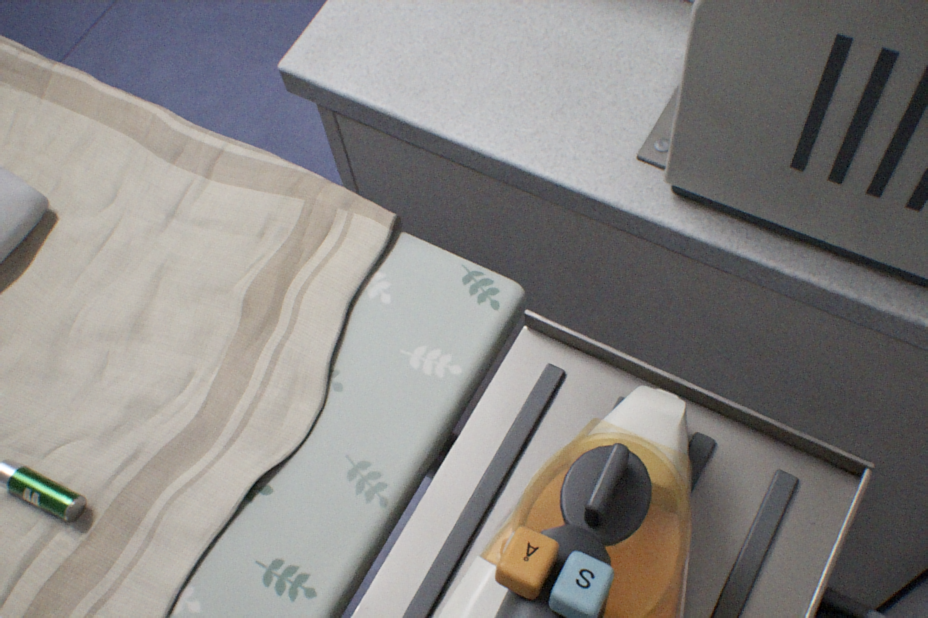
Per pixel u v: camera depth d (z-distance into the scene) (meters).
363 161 0.792
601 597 0.329
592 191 0.664
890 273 0.615
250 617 0.494
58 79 0.664
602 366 0.547
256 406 0.543
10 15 1.933
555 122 0.693
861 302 0.611
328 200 0.600
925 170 0.527
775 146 0.566
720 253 0.642
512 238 0.768
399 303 0.568
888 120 0.511
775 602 0.482
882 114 0.510
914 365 0.639
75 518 0.521
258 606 0.496
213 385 0.551
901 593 0.975
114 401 0.553
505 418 0.538
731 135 0.577
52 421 0.551
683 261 0.673
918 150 0.518
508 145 0.687
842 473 0.508
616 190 0.662
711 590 0.487
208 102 1.798
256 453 0.530
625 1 0.736
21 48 0.681
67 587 0.507
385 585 0.503
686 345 0.766
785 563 0.490
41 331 0.578
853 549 0.923
